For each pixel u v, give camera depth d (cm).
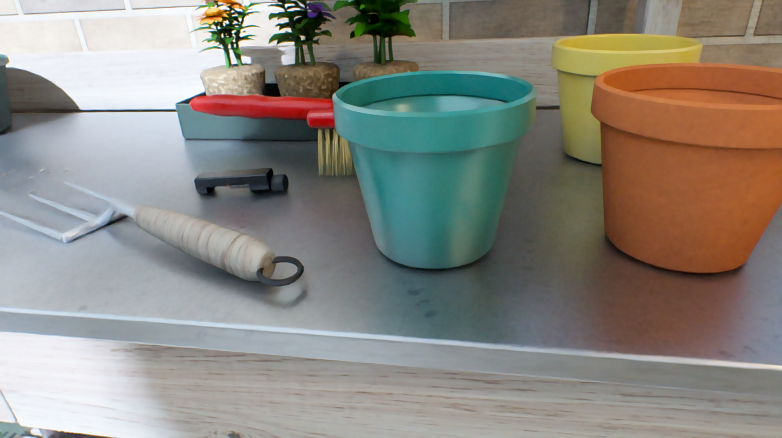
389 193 27.5
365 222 36.6
